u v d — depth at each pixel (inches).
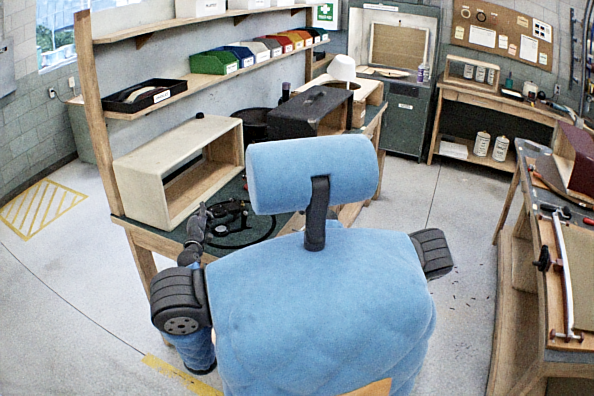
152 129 59.49
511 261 88.25
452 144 146.71
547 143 141.03
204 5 54.44
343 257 24.17
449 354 72.69
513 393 42.04
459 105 154.33
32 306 80.42
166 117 61.85
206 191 60.27
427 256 27.36
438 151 145.84
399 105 140.82
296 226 60.35
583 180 57.13
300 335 20.14
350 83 98.61
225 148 67.30
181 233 51.87
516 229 95.03
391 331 21.45
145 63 53.70
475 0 125.46
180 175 64.97
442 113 159.99
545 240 50.78
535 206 60.73
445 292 88.77
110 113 46.39
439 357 72.29
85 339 74.44
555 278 43.24
